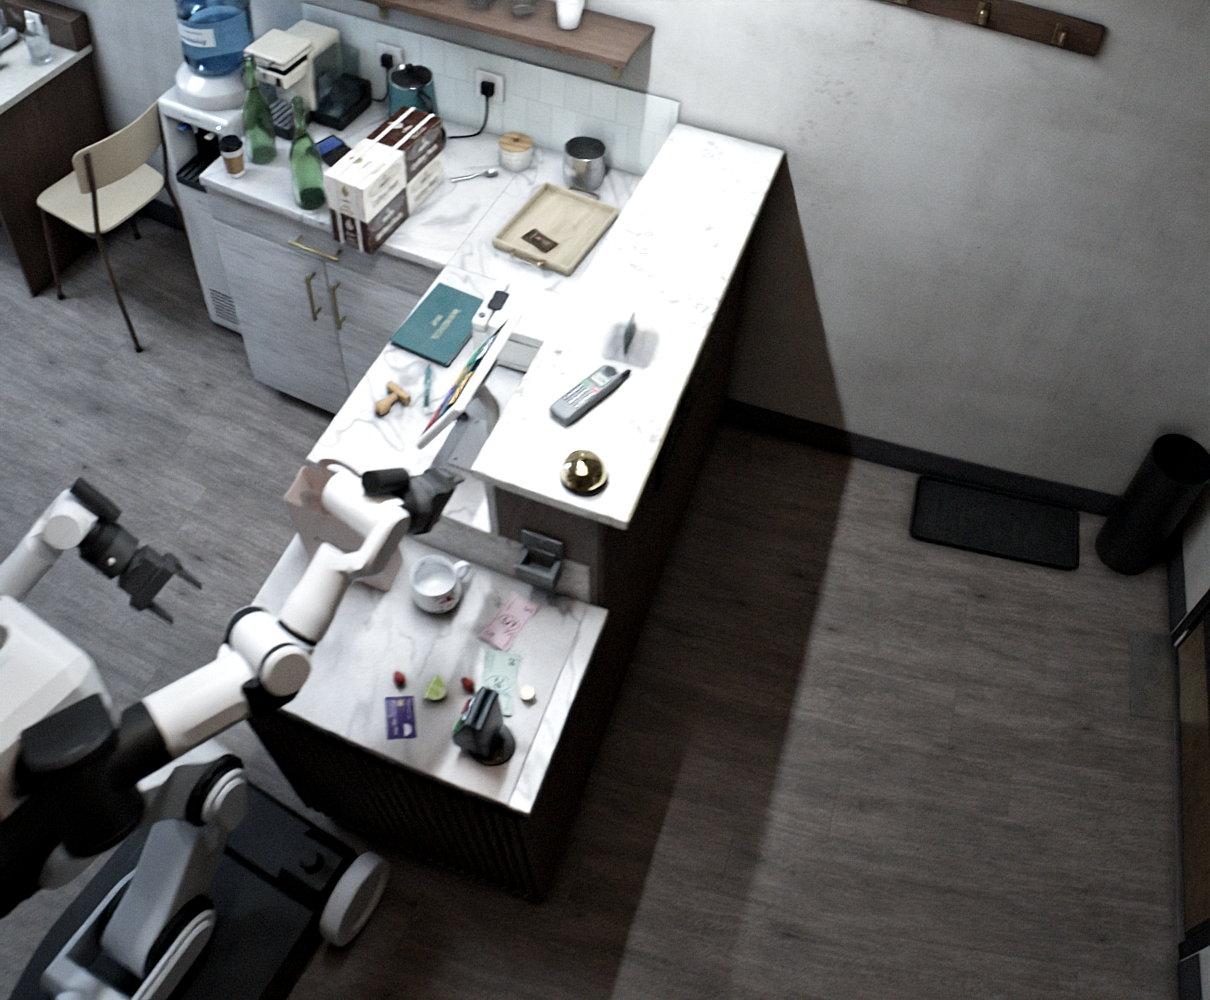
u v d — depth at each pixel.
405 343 2.015
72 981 1.272
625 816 2.037
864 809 2.171
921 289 2.754
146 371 2.733
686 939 1.809
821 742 2.315
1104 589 2.875
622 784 2.107
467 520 1.717
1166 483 2.699
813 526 2.906
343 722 1.432
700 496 2.917
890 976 1.811
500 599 1.733
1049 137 2.438
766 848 2.039
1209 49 2.242
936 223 2.630
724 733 2.286
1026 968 1.861
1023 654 2.640
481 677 1.586
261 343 2.646
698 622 2.553
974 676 2.557
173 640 2.062
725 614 2.592
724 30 2.443
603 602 1.773
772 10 2.393
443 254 2.293
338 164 2.173
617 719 2.256
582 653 1.680
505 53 2.593
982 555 2.921
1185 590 2.778
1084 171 2.470
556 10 2.442
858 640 2.600
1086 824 2.203
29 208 2.733
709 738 2.266
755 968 1.781
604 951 1.747
